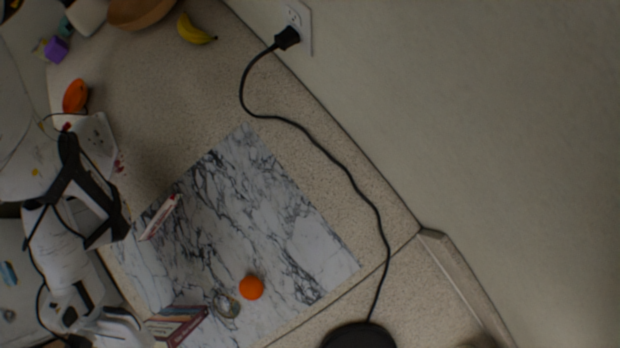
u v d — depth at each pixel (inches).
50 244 7.80
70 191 8.38
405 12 6.10
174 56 21.46
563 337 6.87
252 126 20.40
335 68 13.36
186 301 18.87
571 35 2.42
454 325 18.08
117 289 53.79
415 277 18.75
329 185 19.74
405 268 18.86
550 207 5.49
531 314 9.59
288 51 17.92
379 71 9.85
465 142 7.99
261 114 20.49
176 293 18.96
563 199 4.81
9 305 18.75
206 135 20.43
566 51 2.74
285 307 18.71
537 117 4.47
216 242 19.40
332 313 18.61
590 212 3.91
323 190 19.71
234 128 20.42
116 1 19.63
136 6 21.87
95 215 11.84
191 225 19.59
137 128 20.73
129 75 21.46
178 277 19.12
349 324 18.27
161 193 19.99
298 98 20.57
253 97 20.68
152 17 19.38
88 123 18.46
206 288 18.99
